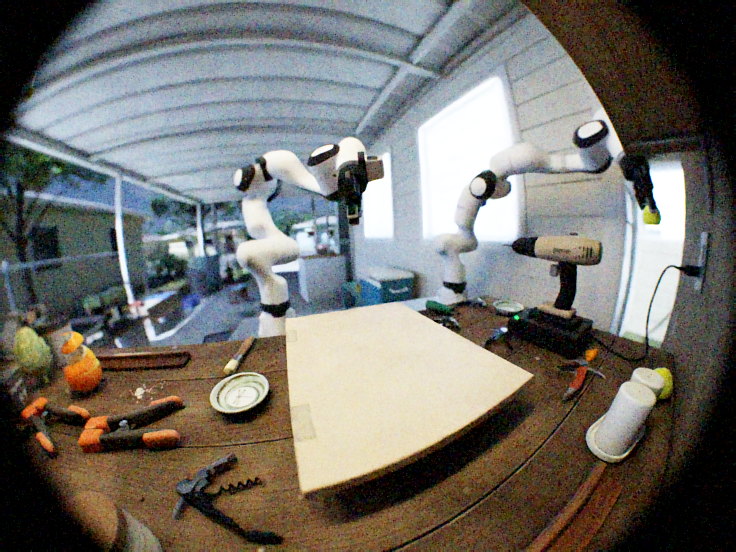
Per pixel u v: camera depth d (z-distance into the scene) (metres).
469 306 0.641
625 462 0.076
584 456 0.113
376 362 0.284
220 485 0.130
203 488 0.120
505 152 0.576
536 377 0.269
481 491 0.124
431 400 0.201
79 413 0.118
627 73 0.072
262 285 0.718
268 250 0.696
